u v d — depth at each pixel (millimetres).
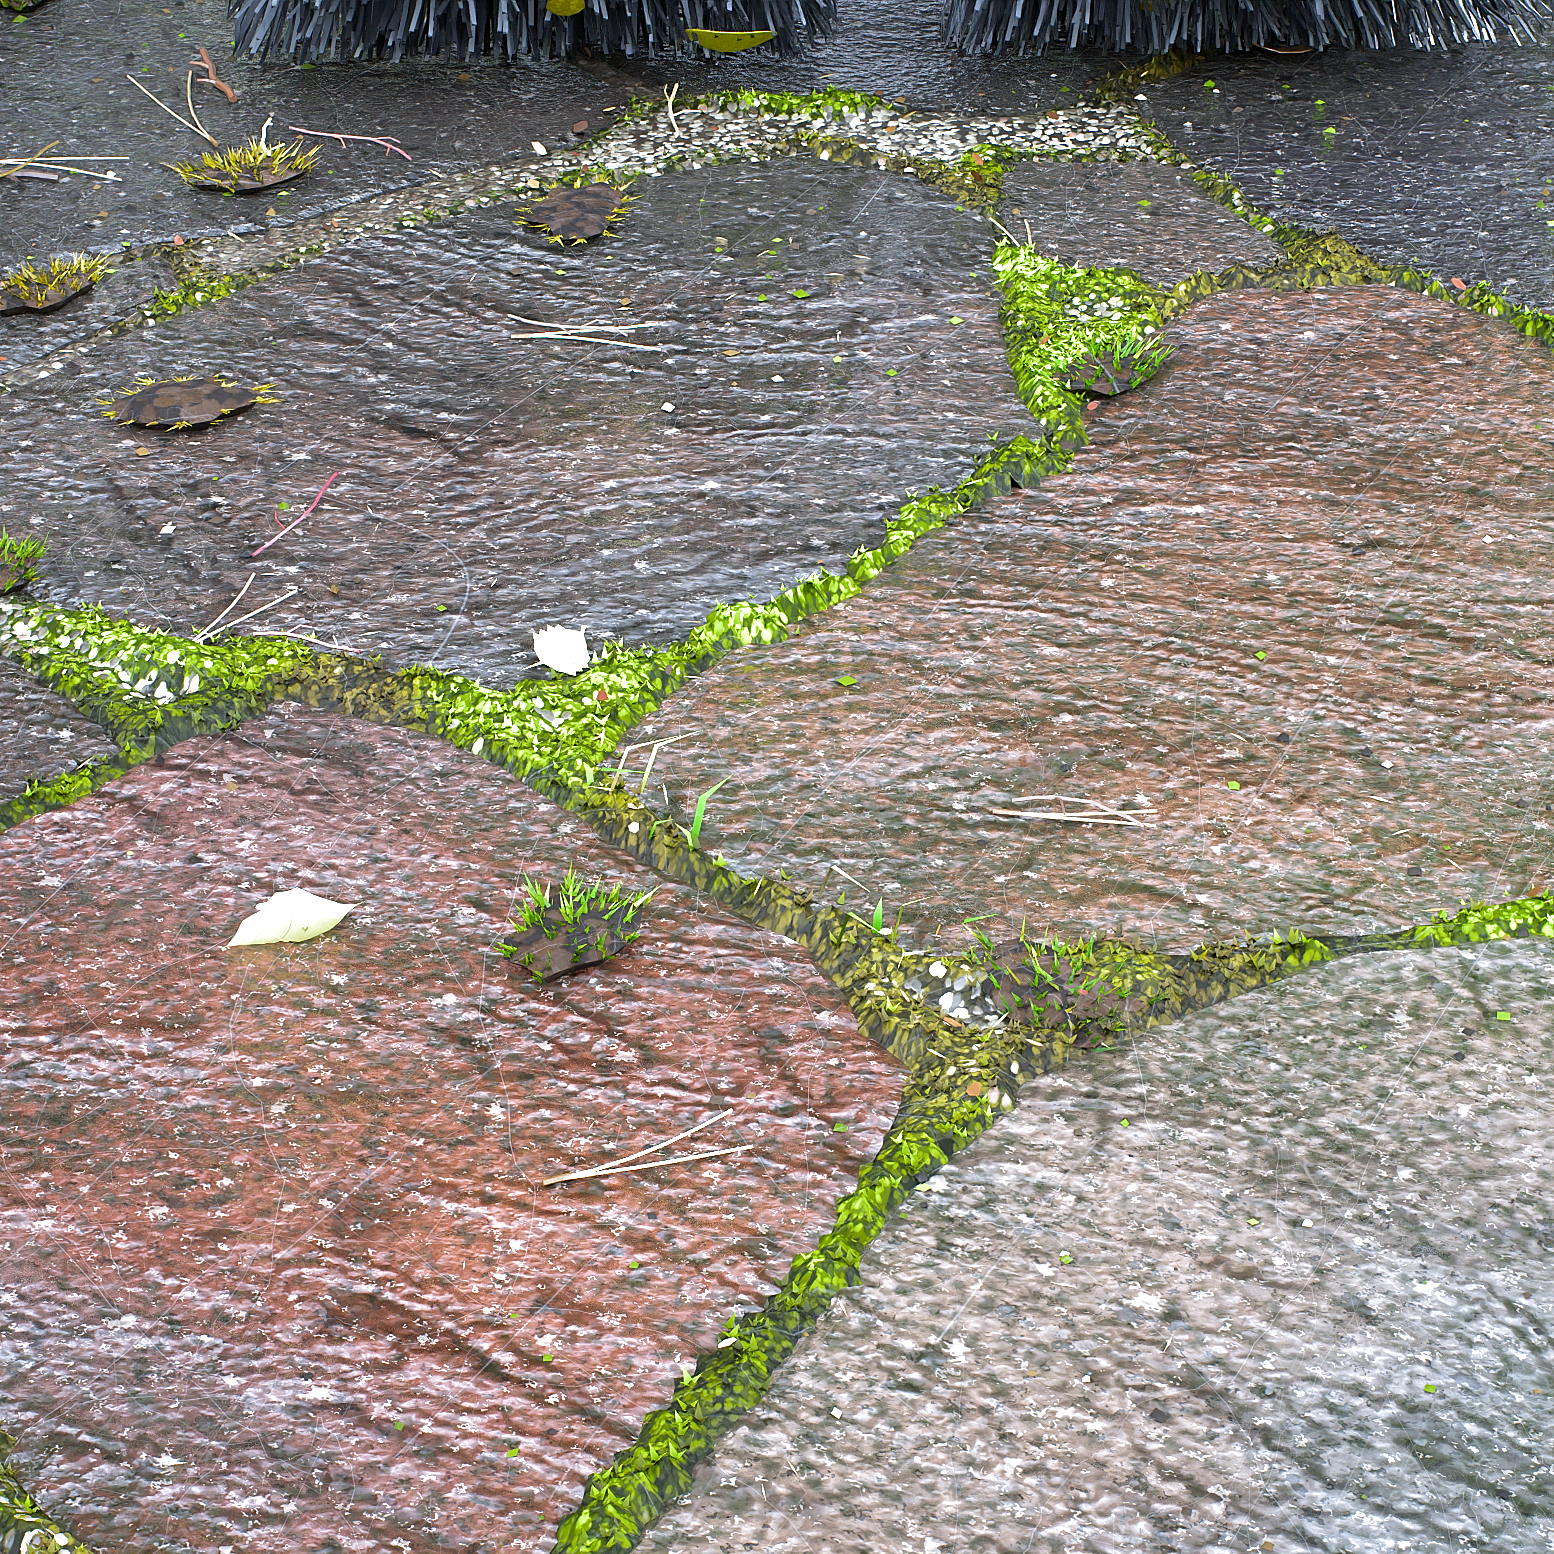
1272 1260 1140
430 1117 1192
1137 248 1737
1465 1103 1206
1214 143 1837
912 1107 1199
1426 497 1543
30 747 1372
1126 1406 1085
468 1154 1177
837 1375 1093
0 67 1893
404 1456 1065
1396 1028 1239
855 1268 1131
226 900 1291
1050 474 1552
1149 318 1674
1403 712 1403
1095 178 1805
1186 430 1588
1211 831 1333
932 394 1612
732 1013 1242
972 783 1356
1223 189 1792
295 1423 1076
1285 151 1830
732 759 1367
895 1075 1214
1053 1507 1049
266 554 1486
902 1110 1200
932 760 1370
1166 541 1508
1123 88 1893
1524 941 1281
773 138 1839
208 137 1821
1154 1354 1104
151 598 1456
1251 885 1306
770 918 1282
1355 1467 1066
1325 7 1971
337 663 1413
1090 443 1577
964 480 1549
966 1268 1135
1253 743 1383
